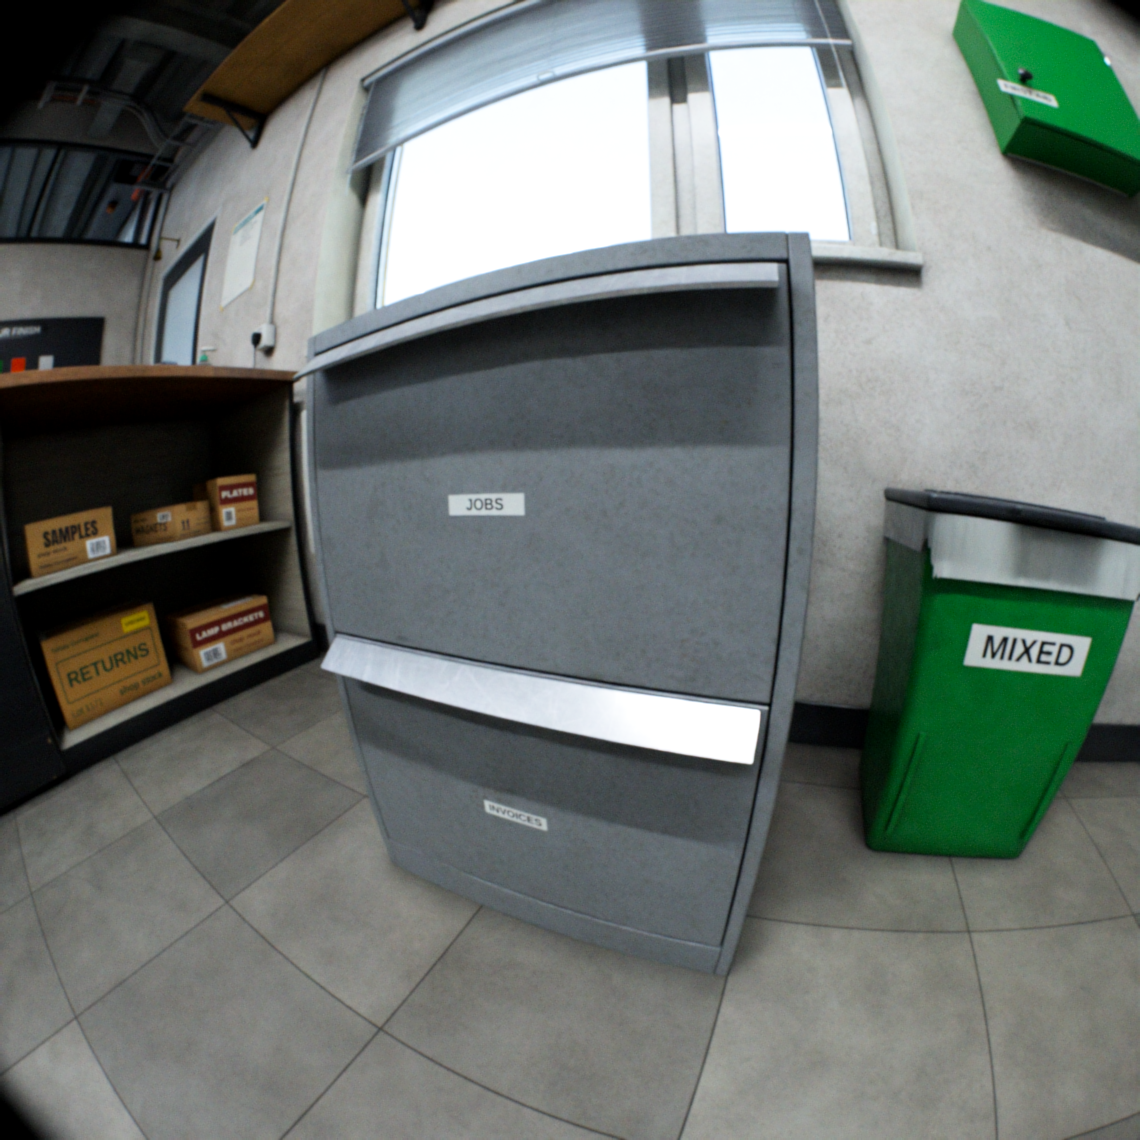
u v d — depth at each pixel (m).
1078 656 0.410
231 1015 0.279
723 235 0.250
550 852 0.455
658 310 0.281
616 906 0.448
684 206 0.837
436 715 0.453
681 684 0.350
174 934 0.349
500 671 0.404
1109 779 0.609
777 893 0.553
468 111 0.787
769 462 0.287
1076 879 0.423
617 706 0.359
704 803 0.372
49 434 0.670
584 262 0.286
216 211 1.161
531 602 0.376
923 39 0.347
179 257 1.344
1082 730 0.426
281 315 1.132
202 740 0.819
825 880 0.564
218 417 1.277
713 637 0.332
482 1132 0.237
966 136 0.442
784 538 0.297
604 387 0.309
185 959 0.322
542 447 0.337
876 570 0.795
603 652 0.366
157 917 0.361
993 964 0.352
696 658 0.341
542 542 0.358
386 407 0.377
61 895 0.290
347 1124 0.208
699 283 0.238
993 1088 0.196
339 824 0.656
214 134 1.067
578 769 0.407
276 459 1.185
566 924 0.488
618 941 0.467
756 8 0.462
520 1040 0.349
